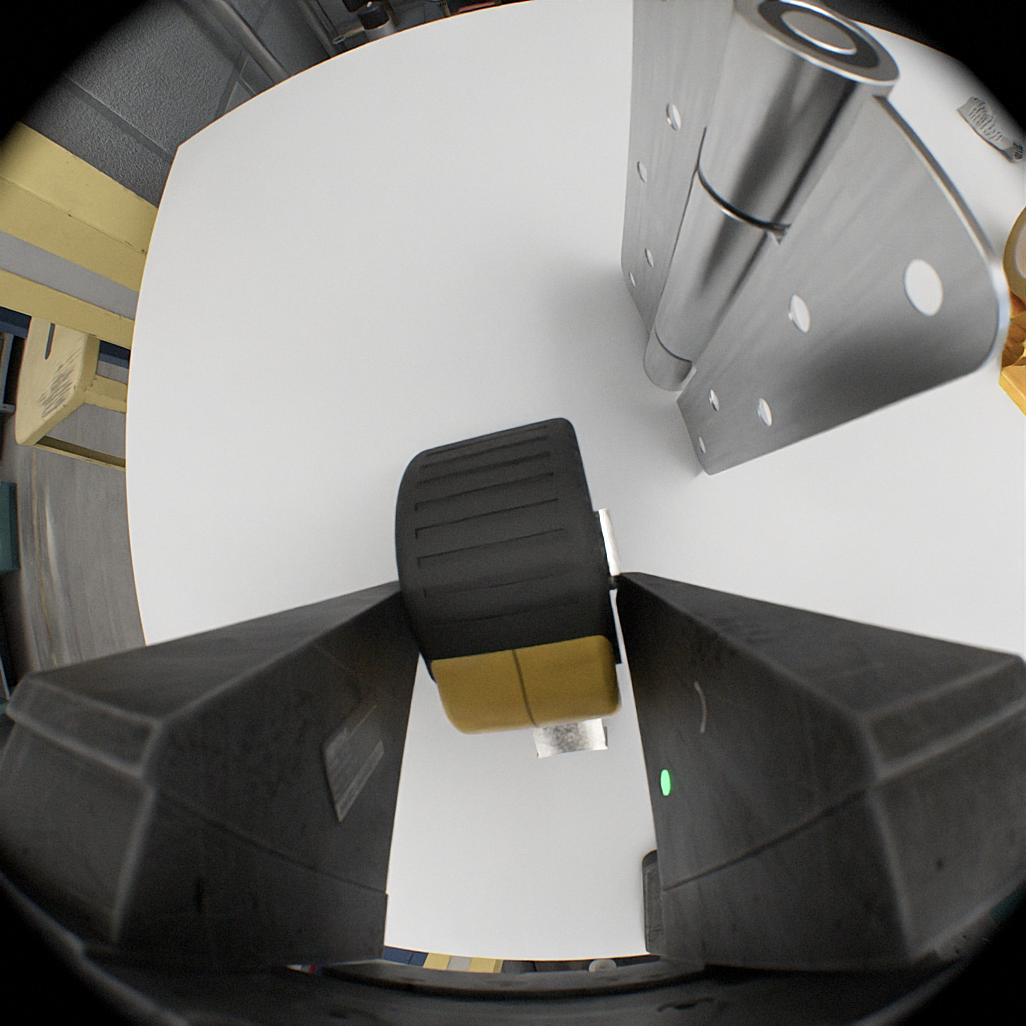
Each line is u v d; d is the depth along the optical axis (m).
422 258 0.177
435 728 0.175
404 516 0.098
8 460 1.385
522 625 0.091
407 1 0.515
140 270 0.261
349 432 0.182
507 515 0.094
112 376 1.172
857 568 0.148
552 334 0.168
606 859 0.163
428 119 0.179
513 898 0.170
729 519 0.157
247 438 0.191
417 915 0.178
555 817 0.167
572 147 0.167
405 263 0.179
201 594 0.196
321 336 0.185
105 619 1.169
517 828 0.169
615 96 0.163
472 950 0.173
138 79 0.171
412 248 0.178
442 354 0.175
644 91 0.067
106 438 1.168
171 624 0.201
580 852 0.165
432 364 0.176
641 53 0.057
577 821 0.165
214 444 0.195
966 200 0.127
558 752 0.150
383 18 0.342
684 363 0.129
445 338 0.175
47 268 0.194
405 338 0.178
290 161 0.193
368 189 0.183
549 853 0.167
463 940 0.174
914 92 0.126
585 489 0.093
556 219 0.168
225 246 0.199
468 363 0.174
